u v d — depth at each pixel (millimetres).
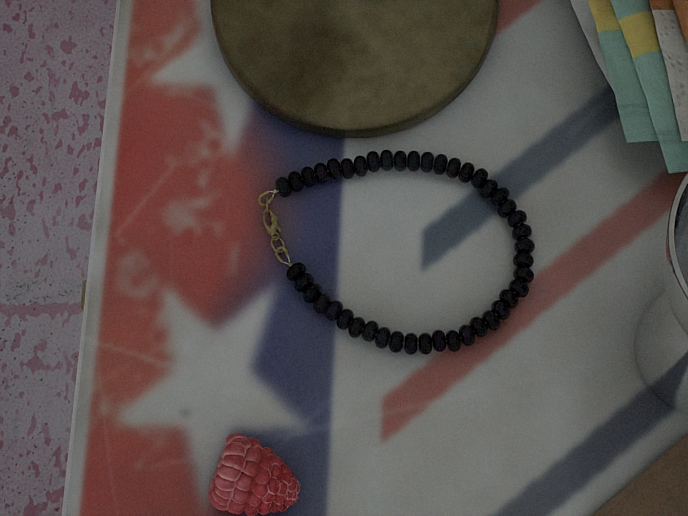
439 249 397
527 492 375
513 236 394
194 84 416
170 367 388
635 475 376
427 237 399
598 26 399
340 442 381
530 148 406
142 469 380
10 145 1264
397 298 393
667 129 391
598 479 376
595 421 381
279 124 411
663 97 393
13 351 1203
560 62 415
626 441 379
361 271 396
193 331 391
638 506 369
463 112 411
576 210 400
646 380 382
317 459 379
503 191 396
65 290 1219
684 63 394
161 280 396
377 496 376
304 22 408
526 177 404
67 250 1230
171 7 424
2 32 1300
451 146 407
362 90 403
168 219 402
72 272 1224
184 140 410
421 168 402
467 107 411
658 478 371
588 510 373
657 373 374
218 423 383
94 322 393
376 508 375
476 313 391
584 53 416
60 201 1245
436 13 410
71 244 1232
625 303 391
